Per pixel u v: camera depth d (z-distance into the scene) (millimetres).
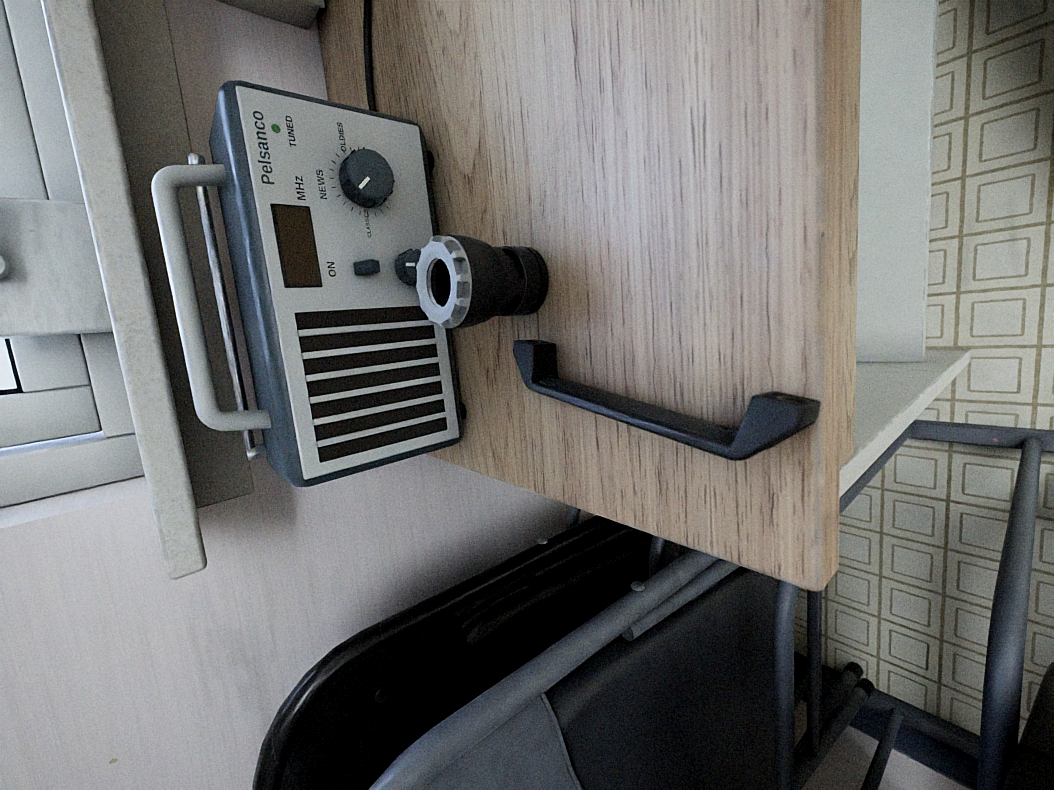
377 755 365
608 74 204
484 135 278
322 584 490
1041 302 568
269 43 432
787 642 373
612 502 244
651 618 392
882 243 561
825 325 156
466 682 419
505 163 267
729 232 174
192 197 394
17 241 357
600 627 348
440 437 323
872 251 569
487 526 633
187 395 399
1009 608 293
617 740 364
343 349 277
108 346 421
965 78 587
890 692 766
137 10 365
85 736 372
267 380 264
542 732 317
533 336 273
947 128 607
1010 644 281
